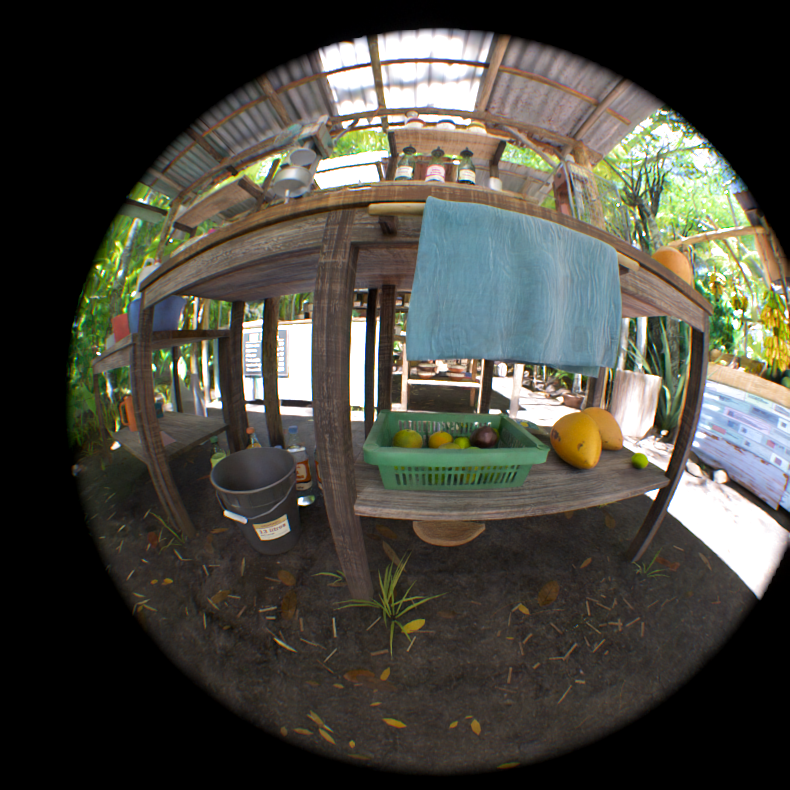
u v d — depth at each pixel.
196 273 0.238
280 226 0.246
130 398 0.401
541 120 0.567
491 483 0.464
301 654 0.232
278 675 0.147
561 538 0.689
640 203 1.602
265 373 0.848
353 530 0.370
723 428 0.898
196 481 0.682
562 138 0.611
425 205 0.206
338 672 0.218
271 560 0.481
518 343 0.253
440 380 2.326
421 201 0.250
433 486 0.451
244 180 0.438
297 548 0.564
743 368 0.758
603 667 0.179
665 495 0.439
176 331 0.425
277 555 0.508
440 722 0.124
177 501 0.377
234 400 0.780
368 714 0.125
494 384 4.594
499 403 2.886
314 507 0.784
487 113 0.559
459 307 0.238
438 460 0.402
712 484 0.764
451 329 0.245
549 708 0.120
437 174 0.584
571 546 0.641
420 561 0.608
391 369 0.816
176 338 0.437
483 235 0.220
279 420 0.934
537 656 0.276
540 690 0.178
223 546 0.443
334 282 0.279
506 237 0.222
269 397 0.876
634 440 1.685
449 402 2.765
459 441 0.569
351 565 0.394
